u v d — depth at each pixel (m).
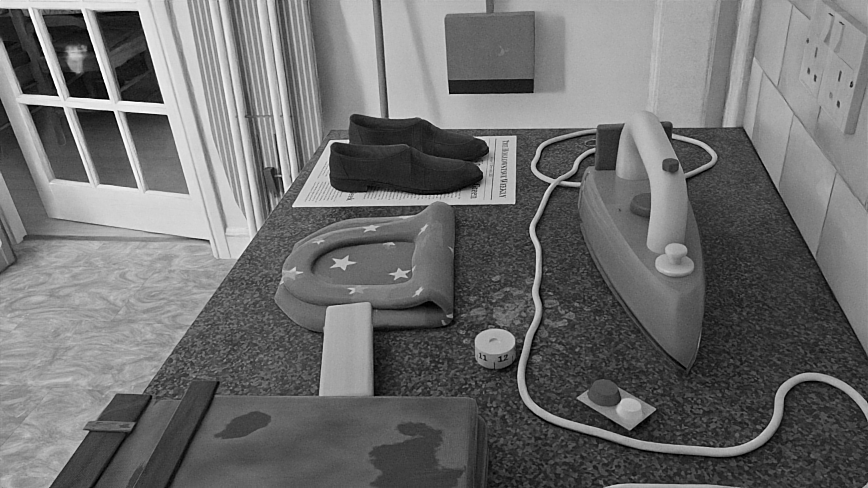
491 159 0.983
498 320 0.675
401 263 0.763
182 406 0.508
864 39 0.591
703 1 1.827
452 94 2.141
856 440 0.524
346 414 0.495
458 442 0.466
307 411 0.500
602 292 0.702
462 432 0.474
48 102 2.598
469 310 0.692
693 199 0.850
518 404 0.579
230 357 0.655
